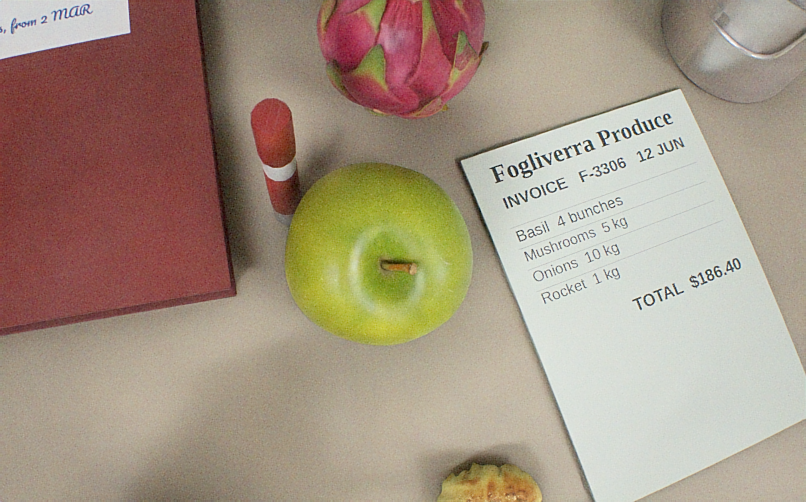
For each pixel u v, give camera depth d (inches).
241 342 18.08
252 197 18.83
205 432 17.60
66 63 18.39
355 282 15.03
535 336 18.33
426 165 19.24
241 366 17.97
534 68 19.98
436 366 18.22
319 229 15.05
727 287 18.86
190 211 17.78
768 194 19.64
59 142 17.95
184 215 17.75
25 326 17.73
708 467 18.05
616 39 20.32
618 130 19.56
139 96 18.30
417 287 15.29
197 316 18.15
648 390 18.20
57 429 17.40
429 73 16.02
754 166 19.79
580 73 20.03
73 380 17.66
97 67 18.41
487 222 18.85
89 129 18.06
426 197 15.33
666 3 20.22
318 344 18.18
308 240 15.16
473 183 19.03
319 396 17.93
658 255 18.92
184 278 17.44
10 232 17.43
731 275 18.93
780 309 19.00
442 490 17.44
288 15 19.91
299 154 19.12
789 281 19.17
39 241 17.42
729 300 18.79
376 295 15.27
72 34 18.54
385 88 16.34
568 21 20.34
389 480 17.61
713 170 19.50
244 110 19.29
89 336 17.90
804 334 18.89
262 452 17.58
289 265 15.75
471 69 16.57
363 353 18.19
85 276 17.32
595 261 18.80
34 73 18.29
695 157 19.54
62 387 17.61
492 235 18.78
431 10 15.13
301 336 18.19
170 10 18.83
